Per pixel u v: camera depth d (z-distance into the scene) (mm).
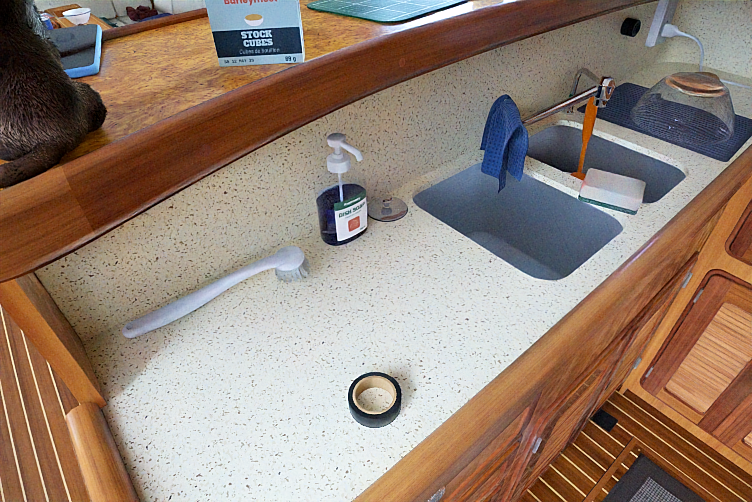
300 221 684
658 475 1271
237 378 504
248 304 590
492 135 828
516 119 727
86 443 420
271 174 607
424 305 583
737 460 1222
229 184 572
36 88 281
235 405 478
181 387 496
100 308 539
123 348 537
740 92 1118
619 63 1121
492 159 844
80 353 488
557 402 730
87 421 438
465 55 604
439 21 548
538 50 864
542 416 718
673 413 1330
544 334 520
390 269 636
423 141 777
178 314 558
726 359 1121
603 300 550
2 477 1296
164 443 446
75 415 443
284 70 421
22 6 286
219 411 473
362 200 649
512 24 638
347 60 462
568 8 710
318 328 557
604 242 771
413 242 680
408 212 738
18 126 287
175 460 433
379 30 555
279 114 419
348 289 607
